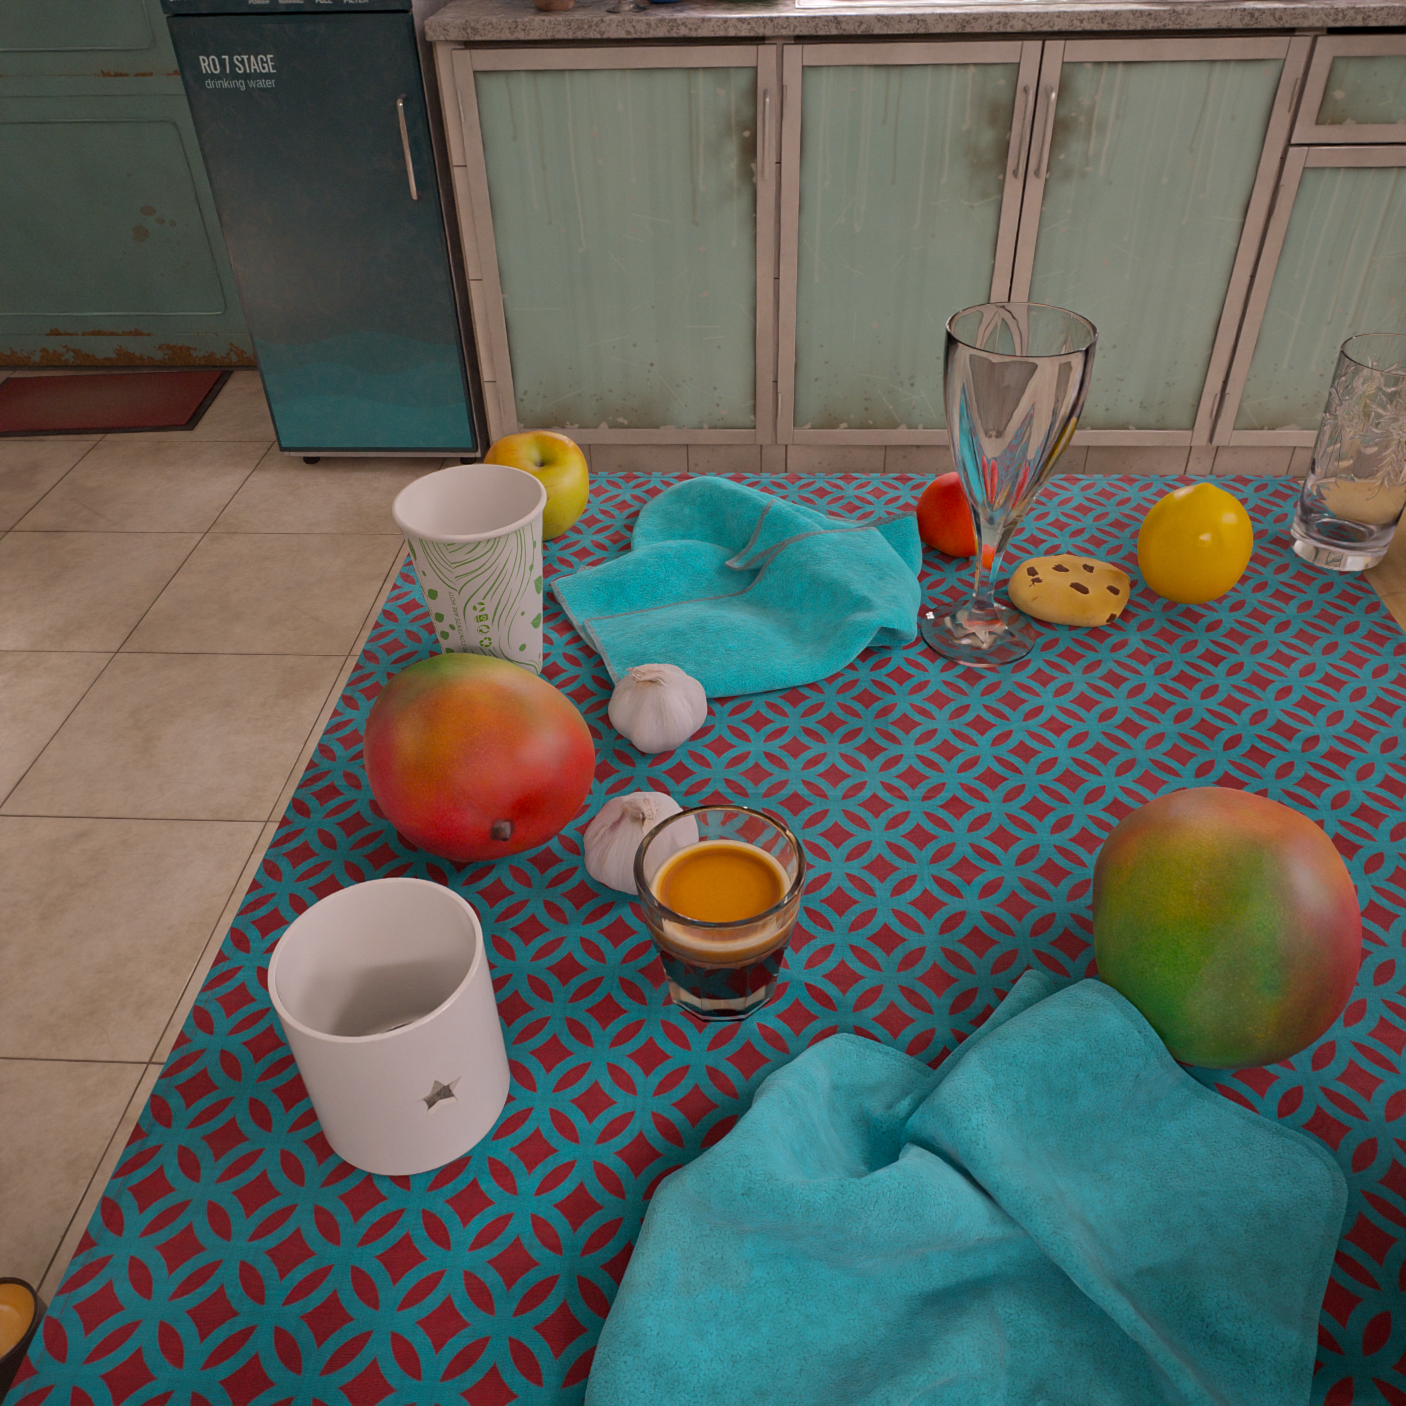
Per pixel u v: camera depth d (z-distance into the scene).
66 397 2.845
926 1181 0.393
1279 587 0.741
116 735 1.851
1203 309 2.186
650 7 2.001
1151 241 2.117
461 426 2.438
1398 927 0.526
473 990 0.415
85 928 1.541
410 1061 0.404
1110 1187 0.431
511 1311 0.404
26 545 2.318
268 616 2.103
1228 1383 0.378
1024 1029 0.447
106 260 2.834
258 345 2.354
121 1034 1.410
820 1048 0.466
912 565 0.748
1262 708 0.648
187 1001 1.446
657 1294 0.385
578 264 2.198
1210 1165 0.438
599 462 2.462
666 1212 0.397
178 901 1.575
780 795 0.603
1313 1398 0.377
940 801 0.596
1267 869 0.440
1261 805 0.470
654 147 2.066
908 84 1.984
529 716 0.532
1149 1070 0.439
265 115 2.091
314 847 0.581
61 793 1.748
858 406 2.338
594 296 2.233
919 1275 0.405
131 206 2.753
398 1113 0.418
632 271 2.200
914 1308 0.398
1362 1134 0.448
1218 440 2.336
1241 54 1.927
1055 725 0.641
